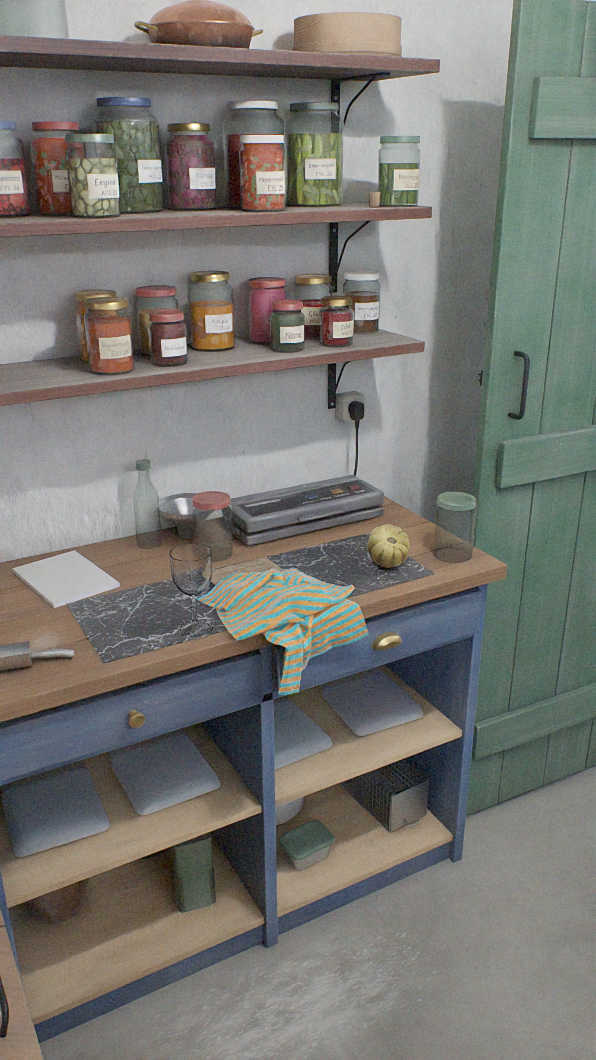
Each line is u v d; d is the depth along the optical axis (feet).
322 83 6.244
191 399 6.618
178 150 5.555
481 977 6.387
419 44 6.497
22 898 5.388
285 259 6.588
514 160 5.633
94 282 5.959
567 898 7.062
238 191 5.826
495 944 6.654
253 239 6.409
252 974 6.422
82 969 6.129
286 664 5.193
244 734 6.128
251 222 5.477
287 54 5.214
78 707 4.991
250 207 5.534
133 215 5.314
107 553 6.442
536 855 7.498
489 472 6.511
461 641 6.666
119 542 6.625
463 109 6.870
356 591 5.846
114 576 6.087
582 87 5.583
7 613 5.601
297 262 6.645
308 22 5.539
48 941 6.350
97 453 6.408
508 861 7.436
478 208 7.272
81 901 6.559
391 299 7.175
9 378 5.442
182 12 5.008
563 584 7.350
